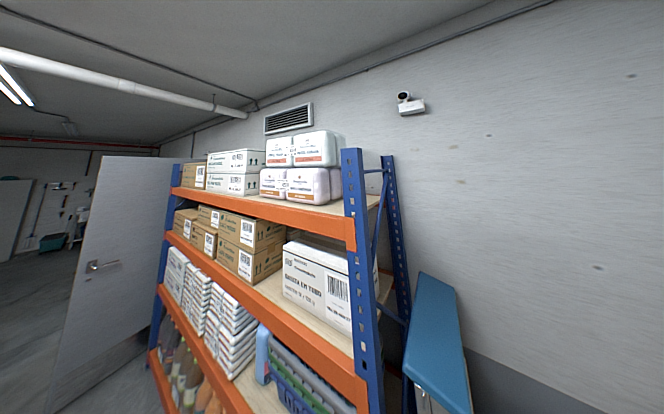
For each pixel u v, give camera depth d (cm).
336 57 109.1
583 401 48.5
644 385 43.9
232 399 65.3
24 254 293.5
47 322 160.0
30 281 220.6
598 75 54.8
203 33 87.9
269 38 92.1
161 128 287.0
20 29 83.5
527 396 54.1
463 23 78.6
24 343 140.7
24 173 311.8
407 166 84.0
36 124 249.9
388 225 81.4
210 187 116.7
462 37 78.1
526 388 54.4
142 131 306.6
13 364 125.4
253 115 176.4
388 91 95.1
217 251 94.1
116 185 130.9
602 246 50.1
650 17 50.8
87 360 110.4
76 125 257.9
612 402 46.0
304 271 62.4
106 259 122.2
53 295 194.8
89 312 113.4
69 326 106.5
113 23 81.0
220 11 75.8
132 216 136.1
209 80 134.6
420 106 78.4
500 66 69.0
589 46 56.6
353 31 88.3
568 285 52.6
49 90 146.4
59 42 92.3
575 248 52.8
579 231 52.8
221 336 78.2
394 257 81.1
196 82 137.3
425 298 56.7
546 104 60.4
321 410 51.6
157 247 146.5
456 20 80.5
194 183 132.7
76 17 77.5
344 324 51.2
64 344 104.3
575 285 51.8
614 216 49.7
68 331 106.0
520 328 56.8
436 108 80.2
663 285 44.3
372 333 39.5
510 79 66.7
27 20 76.6
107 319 119.2
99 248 120.2
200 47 98.0
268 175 84.1
